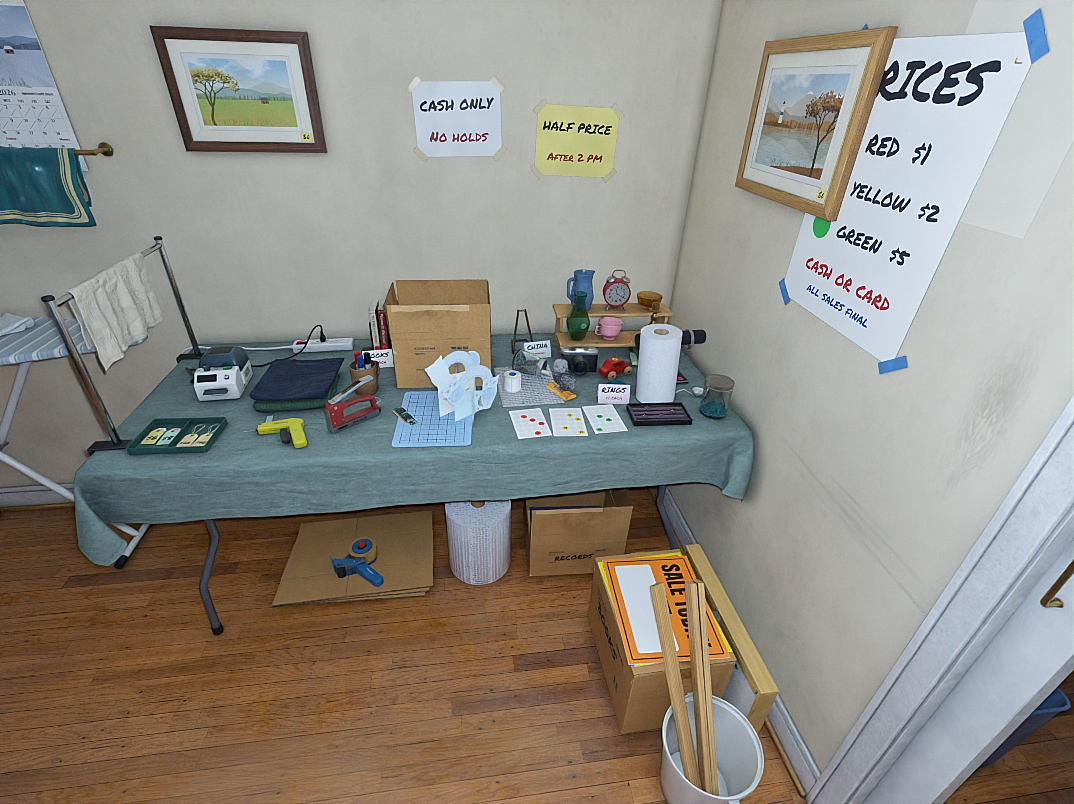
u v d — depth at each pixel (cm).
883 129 105.0
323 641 174.2
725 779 141.1
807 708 139.0
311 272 189.7
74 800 134.6
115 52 150.0
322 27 153.5
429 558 202.6
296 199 176.4
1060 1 73.9
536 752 147.0
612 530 189.5
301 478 140.9
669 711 135.2
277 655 169.6
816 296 127.1
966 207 89.0
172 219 174.5
